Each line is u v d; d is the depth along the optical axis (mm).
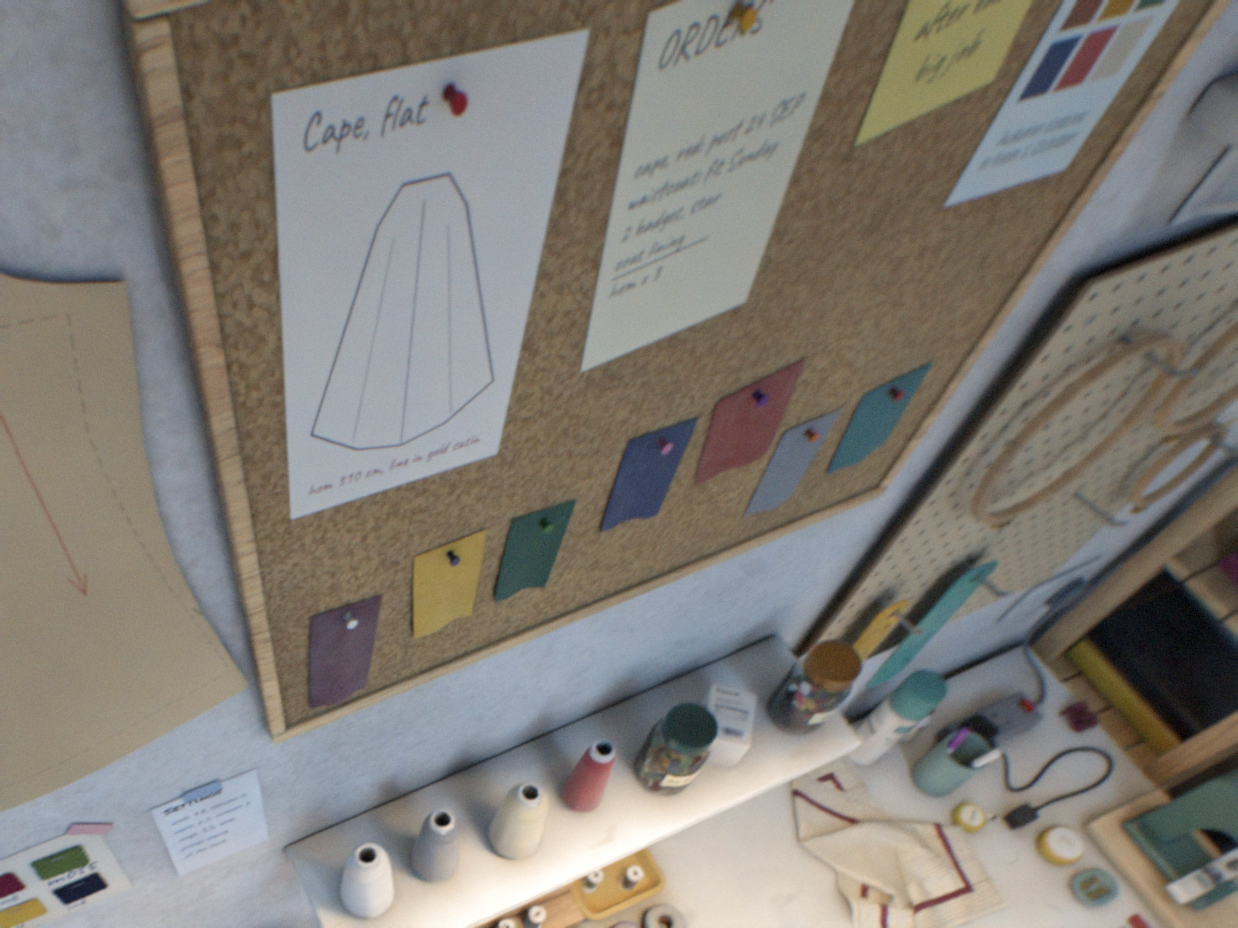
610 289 485
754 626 1021
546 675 891
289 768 819
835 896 1424
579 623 828
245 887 1015
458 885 944
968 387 774
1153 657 1541
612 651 911
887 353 653
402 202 392
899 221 541
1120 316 739
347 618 629
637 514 684
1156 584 1751
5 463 423
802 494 778
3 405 399
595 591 762
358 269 409
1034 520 1065
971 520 977
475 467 561
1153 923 1408
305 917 1197
